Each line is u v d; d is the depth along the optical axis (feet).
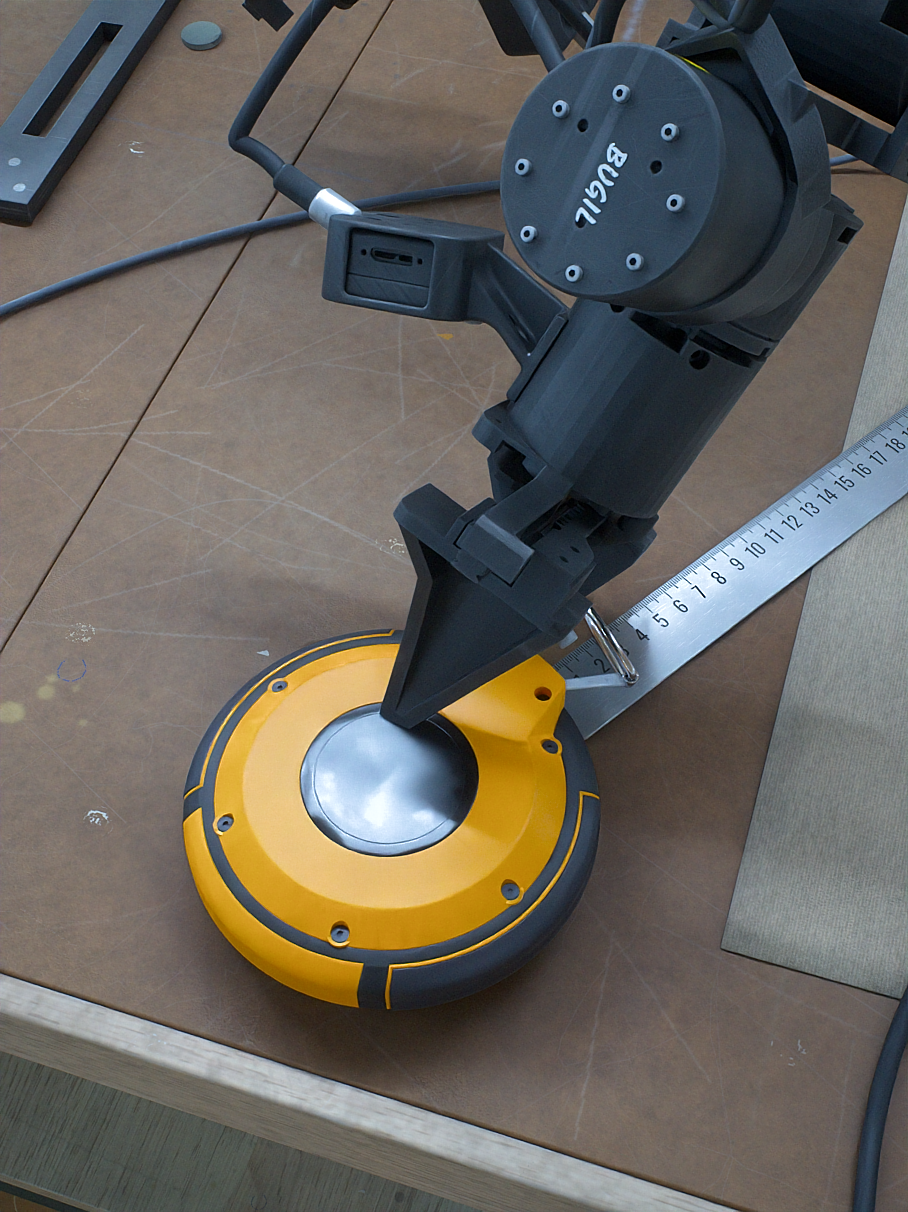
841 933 1.705
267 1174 3.607
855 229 1.496
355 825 1.631
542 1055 1.634
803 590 1.980
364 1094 1.616
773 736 1.852
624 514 1.597
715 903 1.732
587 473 1.566
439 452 2.123
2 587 1.999
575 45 2.651
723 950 1.700
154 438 2.144
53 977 1.692
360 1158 1.667
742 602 1.960
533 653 1.554
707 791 1.814
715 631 1.935
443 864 1.604
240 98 2.579
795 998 1.667
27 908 1.739
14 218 2.406
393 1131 1.593
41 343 2.254
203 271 2.338
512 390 1.615
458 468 2.106
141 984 1.686
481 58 2.633
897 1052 1.609
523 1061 1.631
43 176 2.413
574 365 1.554
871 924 1.711
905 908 1.722
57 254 2.364
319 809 1.643
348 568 2.010
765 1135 1.583
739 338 1.510
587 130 1.316
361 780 1.662
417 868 1.602
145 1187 3.594
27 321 2.281
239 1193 3.583
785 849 1.765
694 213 1.270
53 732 1.872
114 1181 3.602
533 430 1.583
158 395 2.191
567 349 1.565
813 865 1.753
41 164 2.430
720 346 1.553
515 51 2.242
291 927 1.588
